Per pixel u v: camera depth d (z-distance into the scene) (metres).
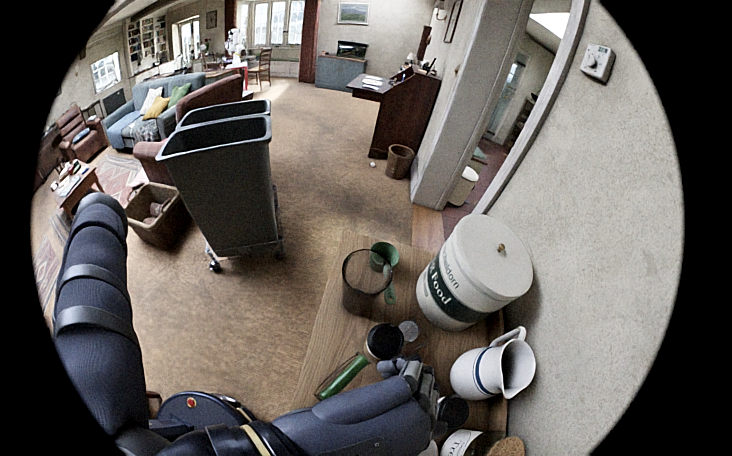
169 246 1.231
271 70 4.647
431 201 1.933
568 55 0.256
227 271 1.252
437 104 1.721
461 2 1.125
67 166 0.868
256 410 0.760
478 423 0.296
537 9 1.038
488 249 0.362
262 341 1.022
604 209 0.222
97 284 0.070
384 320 0.454
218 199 0.870
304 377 0.347
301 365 0.980
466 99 1.225
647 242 0.119
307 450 0.069
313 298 1.255
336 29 3.478
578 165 0.296
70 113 1.052
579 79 0.255
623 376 0.087
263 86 4.018
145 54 2.901
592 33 0.157
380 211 1.848
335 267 0.526
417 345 0.422
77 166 0.943
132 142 1.721
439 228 1.823
